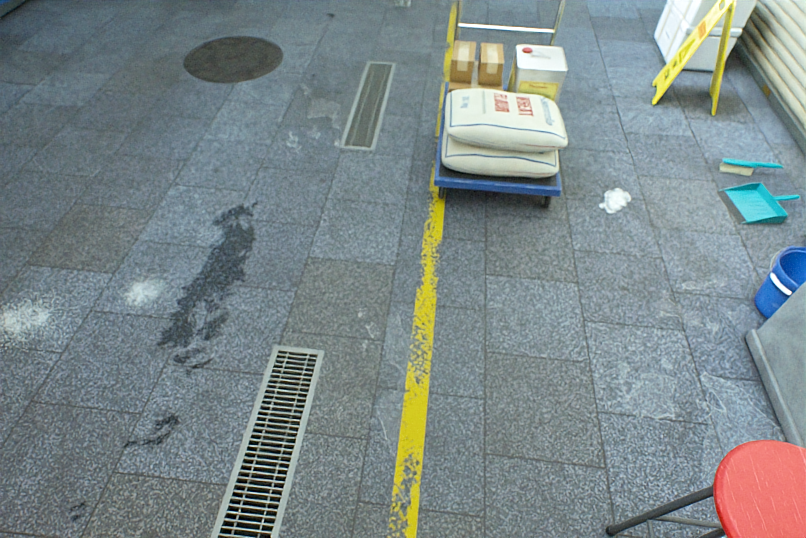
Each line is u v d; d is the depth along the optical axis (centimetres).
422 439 174.0
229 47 356.6
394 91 323.5
